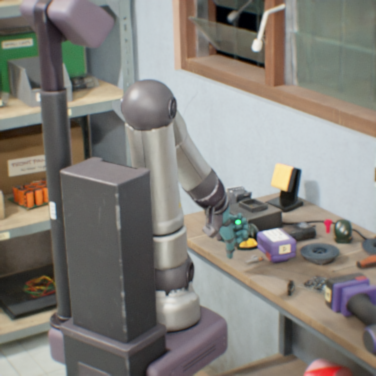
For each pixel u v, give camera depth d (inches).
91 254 66.54
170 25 124.06
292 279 84.86
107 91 136.29
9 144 140.54
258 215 94.25
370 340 71.09
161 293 71.85
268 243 87.30
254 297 118.72
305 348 110.64
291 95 104.85
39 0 66.73
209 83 118.19
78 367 70.06
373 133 93.79
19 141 141.18
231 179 118.06
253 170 113.14
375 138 93.67
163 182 68.54
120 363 67.06
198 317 73.92
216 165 120.66
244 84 112.85
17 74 131.97
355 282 78.01
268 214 94.65
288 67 107.30
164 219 69.76
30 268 155.10
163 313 71.91
